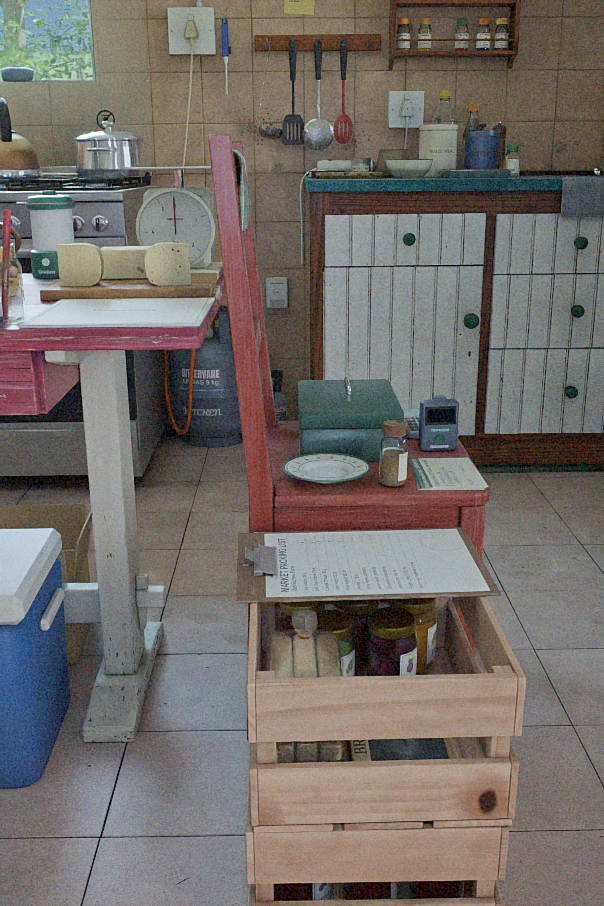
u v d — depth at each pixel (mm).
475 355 2742
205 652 1821
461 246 2643
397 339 2724
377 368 2751
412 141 3113
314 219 2634
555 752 1502
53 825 1344
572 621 1931
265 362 1731
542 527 2430
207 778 1446
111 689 1608
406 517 1429
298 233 3204
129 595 1600
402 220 2617
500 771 1029
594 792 1405
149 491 2724
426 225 2622
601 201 2587
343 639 1250
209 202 1637
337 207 2624
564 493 2679
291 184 3152
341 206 2623
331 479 1419
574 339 2731
